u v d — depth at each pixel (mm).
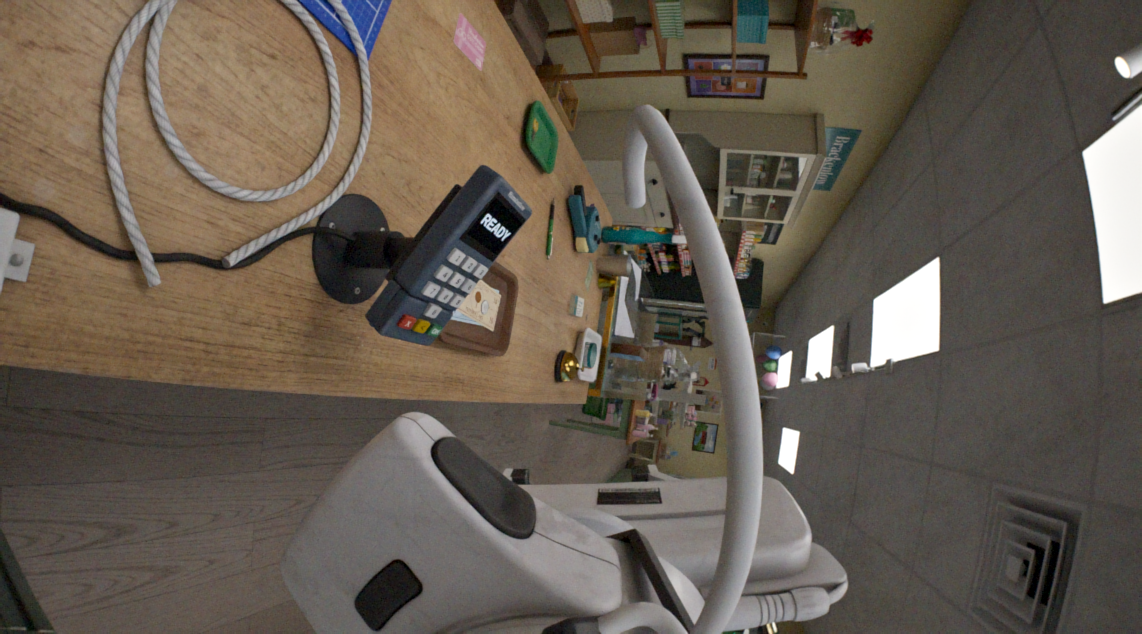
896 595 1999
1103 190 896
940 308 2112
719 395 9085
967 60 1701
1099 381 902
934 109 2152
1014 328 1412
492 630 82
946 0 1616
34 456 669
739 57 2535
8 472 609
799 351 6100
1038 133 1219
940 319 2103
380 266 444
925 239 2350
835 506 3462
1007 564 1147
